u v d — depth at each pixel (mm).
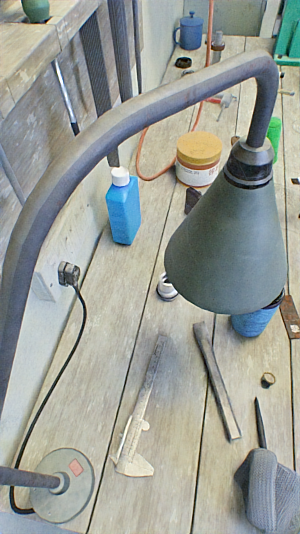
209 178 812
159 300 648
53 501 442
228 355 579
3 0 290
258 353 580
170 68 1222
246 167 247
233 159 252
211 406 531
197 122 950
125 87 544
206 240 298
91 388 552
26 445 504
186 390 546
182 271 332
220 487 467
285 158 897
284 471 419
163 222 770
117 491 467
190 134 810
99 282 676
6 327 164
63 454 476
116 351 589
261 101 216
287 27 1149
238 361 573
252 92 1107
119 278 681
